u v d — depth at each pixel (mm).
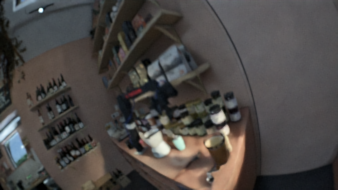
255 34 428
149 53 1007
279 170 541
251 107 613
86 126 1444
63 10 959
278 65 406
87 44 1846
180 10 629
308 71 269
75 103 1536
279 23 303
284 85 414
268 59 436
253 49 474
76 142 1373
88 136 1568
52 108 1180
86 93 1725
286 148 476
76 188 1002
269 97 506
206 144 374
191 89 882
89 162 1416
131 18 901
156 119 867
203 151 483
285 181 423
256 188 607
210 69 706
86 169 1322
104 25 1165
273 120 524
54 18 898
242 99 639
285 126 464
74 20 1320
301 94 339
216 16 517
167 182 628
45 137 913
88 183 1198
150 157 634
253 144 602
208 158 422
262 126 595
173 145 663
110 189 1290
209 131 553
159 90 627
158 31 715
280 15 275
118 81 1614
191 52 739
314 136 272
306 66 272
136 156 711
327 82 164
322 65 175
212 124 544
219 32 556
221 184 266
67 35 1398
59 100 1312
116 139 1340
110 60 1302
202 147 515
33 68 902
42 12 554
